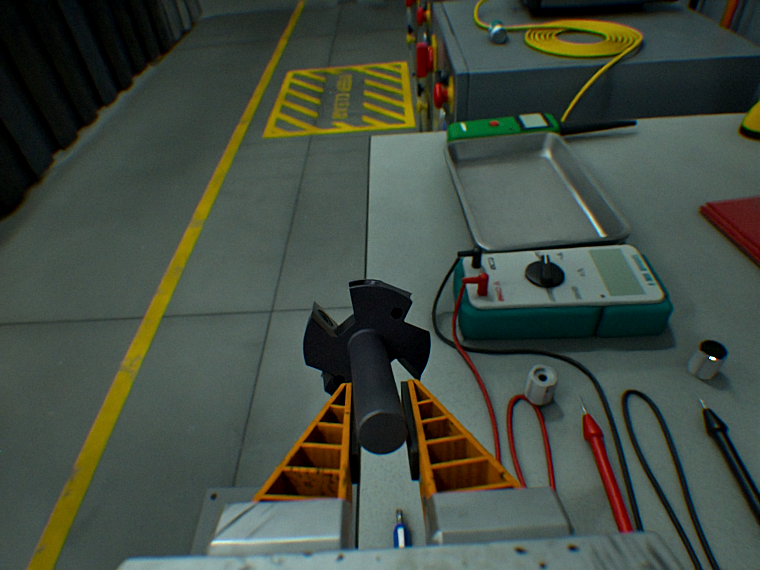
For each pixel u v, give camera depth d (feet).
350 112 9.775
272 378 5.052
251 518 0.286
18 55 8.223
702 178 1.940
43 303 6.234
